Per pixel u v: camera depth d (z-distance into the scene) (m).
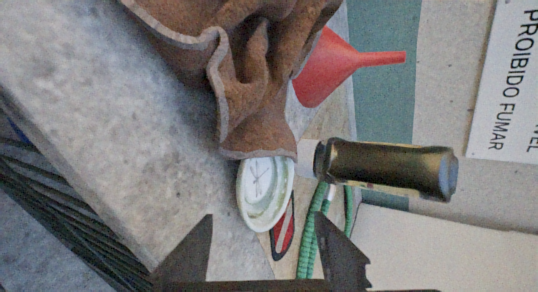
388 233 0.631
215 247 0.215
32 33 0.106
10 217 0.734
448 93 0.487
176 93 0.170
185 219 0.185
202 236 0.130
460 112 0.497
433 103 0.510
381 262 0.580
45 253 0.811
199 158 0.192
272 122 0.233
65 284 0.865
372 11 0.467
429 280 0.527
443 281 0.519
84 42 0.123
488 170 0.536
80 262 0.898
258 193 0.250
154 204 0.162
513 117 0.455
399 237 0.615
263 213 0.253
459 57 0.446
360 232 0.652
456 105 0.493
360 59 0.309
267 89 0.211
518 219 0.568
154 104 0.157
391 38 0.478
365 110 0.588
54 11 0.112
